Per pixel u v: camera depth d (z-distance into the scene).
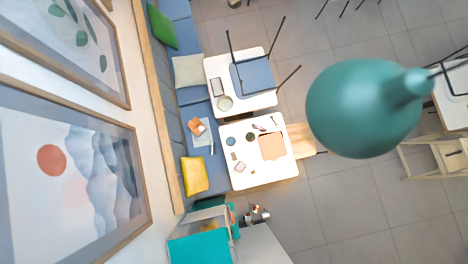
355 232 2.389
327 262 2.353
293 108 2.571
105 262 0.669
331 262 2.352
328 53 2.654
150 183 1.201
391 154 2.492
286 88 2.603
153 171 1.296
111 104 0.960
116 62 1.092
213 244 1.141
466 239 2.368
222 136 1.785
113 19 1.232
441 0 2.727
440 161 1.987
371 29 2.687
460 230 2.380
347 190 2.446
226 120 2.545
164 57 2.117
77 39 0.788
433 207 2.414
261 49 1.878
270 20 2.716
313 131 0.431
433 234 2.378
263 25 2.709
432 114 2.546
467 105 1.797
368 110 0.347
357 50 2.655
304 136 2.071
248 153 1.766
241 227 2.311
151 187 1.202
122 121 1.031
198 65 2.058
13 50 0.515
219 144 2.059
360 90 0.352
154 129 1.521
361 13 2.716
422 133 2.483
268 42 2.679
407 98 0.305
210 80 1.840
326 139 0.413
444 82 1.812
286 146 1.770
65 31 0.726
